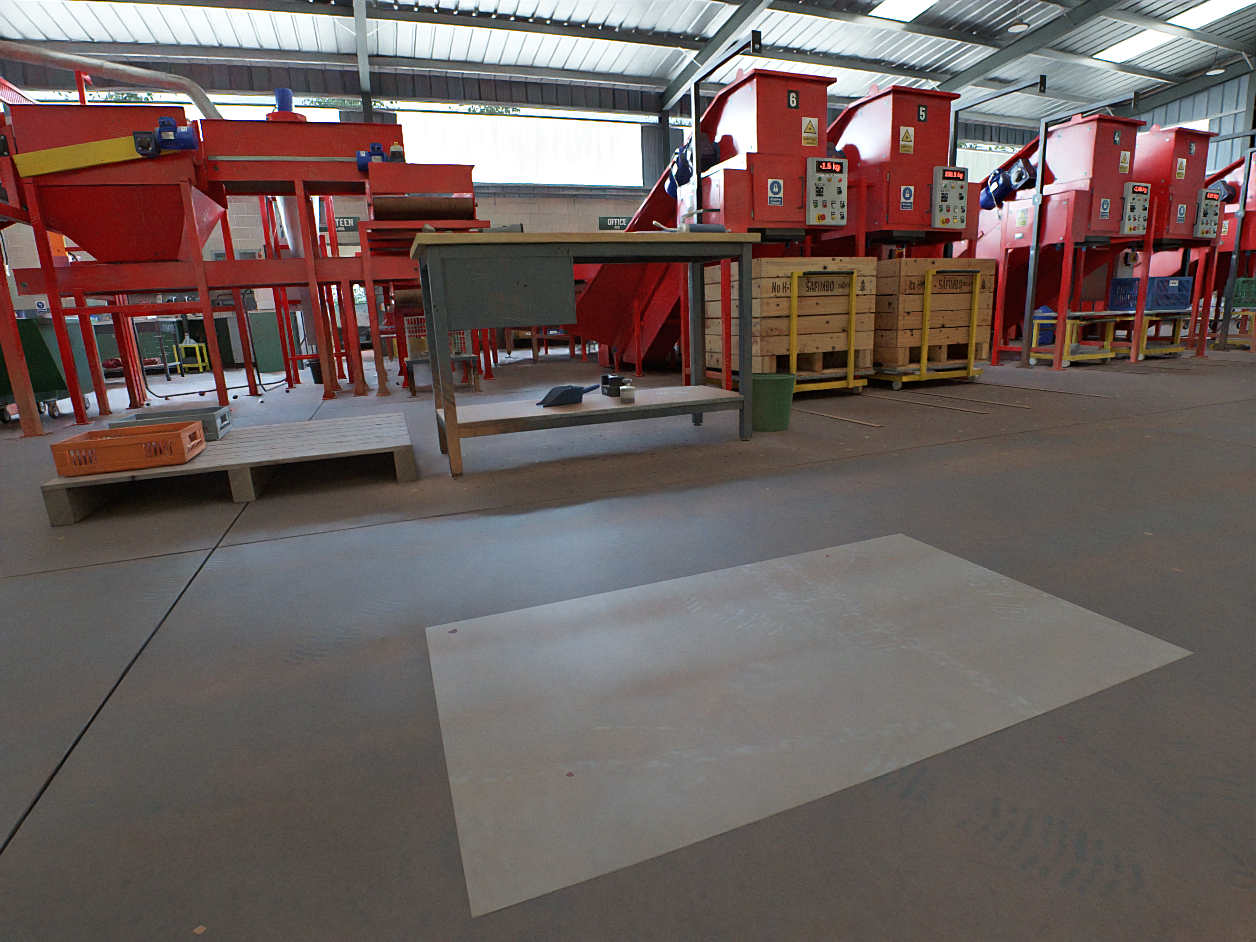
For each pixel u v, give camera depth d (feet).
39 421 13.809
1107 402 11.785
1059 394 12.978
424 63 36.433
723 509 6.414
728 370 13.628
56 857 2.375
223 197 17.856
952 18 36.252
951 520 5.788
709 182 13.202
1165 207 17.561
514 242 7.771
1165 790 2.486
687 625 4.078
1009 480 6.970
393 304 18.984
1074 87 46.848
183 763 2.924
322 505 7.185
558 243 8.044
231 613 4.509
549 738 3.033
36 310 33.259
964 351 15.277
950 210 14.626
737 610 4.249
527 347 43.040
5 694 3.526
